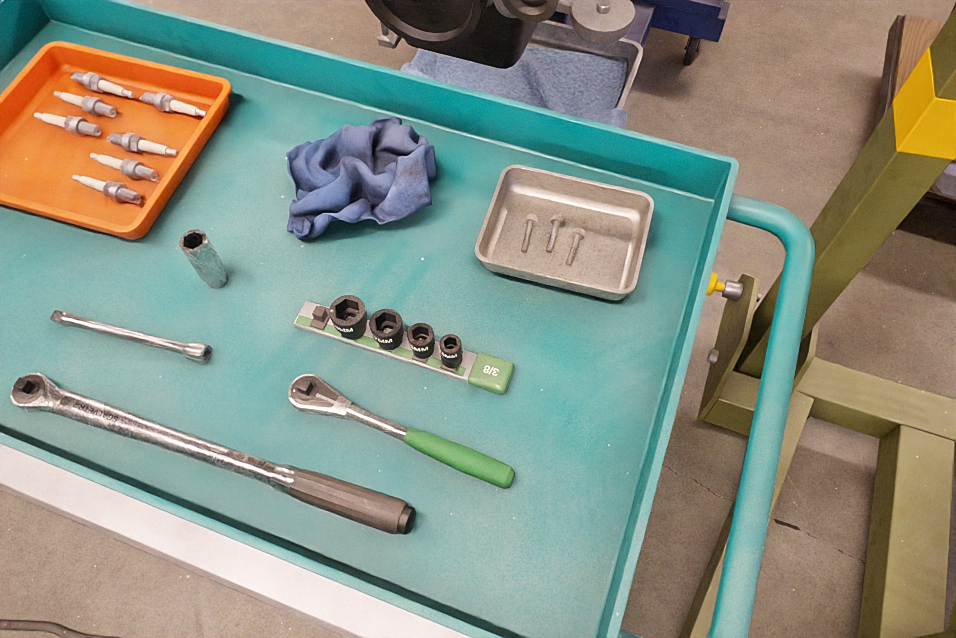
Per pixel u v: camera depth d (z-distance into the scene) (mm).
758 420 556
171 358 628
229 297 658
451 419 596
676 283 657
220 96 741
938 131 749
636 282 617
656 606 1271
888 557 1134
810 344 1151
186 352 614
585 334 633
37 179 726
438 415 598
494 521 555
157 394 612
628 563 484
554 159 731
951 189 1428
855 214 882
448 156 736
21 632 1268
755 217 652
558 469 574
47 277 672
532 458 579
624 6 978
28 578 1312
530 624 518
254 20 2048
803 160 1763
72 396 595
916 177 810
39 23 833
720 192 673
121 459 584
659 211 697
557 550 543
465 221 695
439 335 635
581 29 967
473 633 465
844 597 1273
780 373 570
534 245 669
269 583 544
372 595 477
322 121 762
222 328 642
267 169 731
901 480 1192
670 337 630
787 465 1209
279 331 639
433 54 1680
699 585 1287
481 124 731
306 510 561
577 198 690
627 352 623
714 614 494
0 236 696
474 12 920
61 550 1336
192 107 752
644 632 1251
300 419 598
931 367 1487
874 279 1593
